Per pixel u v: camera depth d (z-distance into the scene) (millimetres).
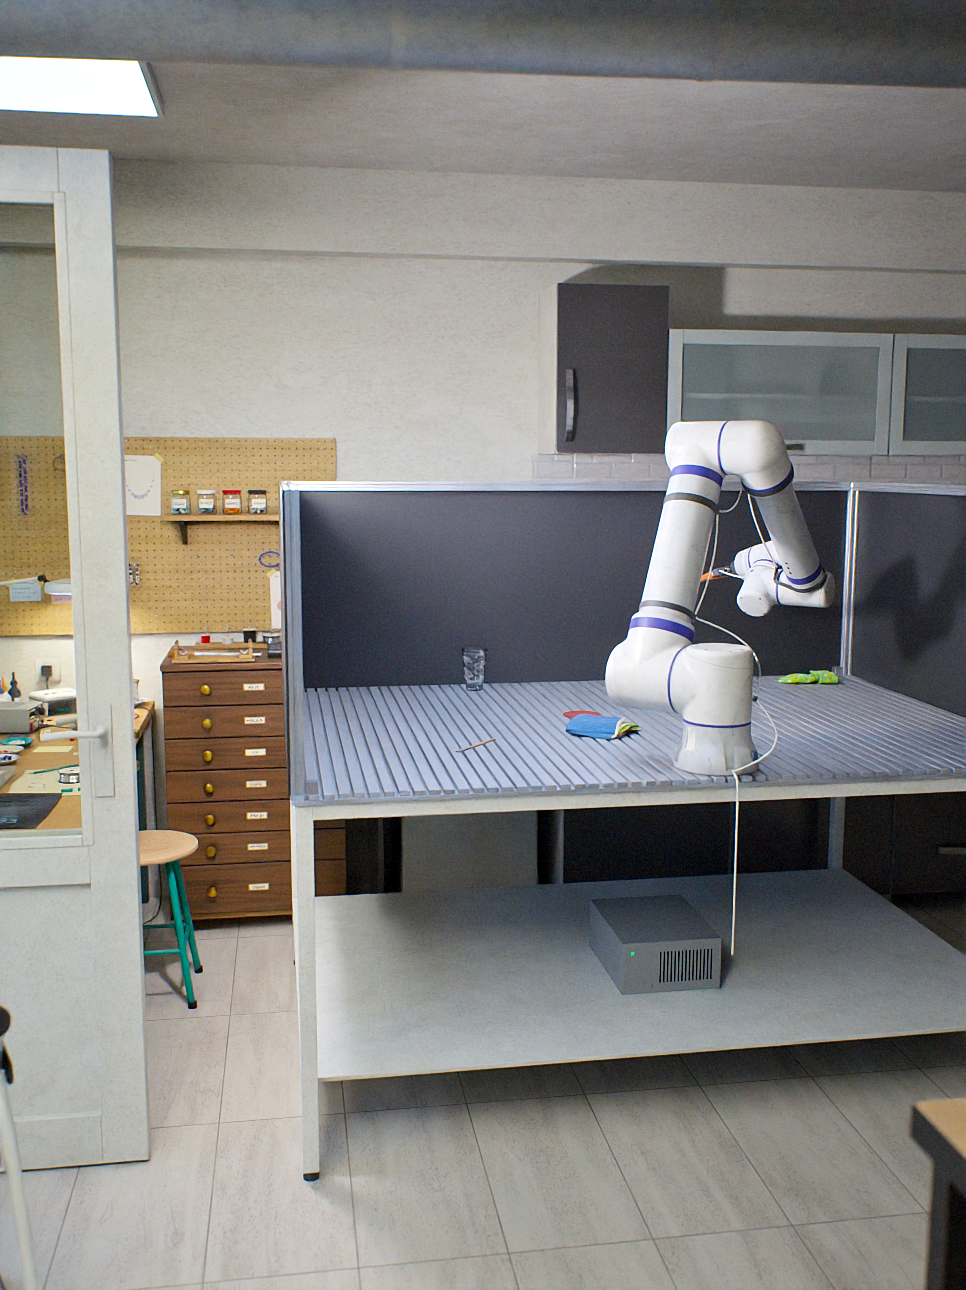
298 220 4326
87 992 2842
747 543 4146
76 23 2234
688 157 4161
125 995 2839
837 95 3457
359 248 4371
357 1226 2667
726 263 4593
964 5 2415
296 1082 3286
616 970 3330
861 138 3912
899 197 4652
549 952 3570
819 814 4417
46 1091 2860
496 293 4567
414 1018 3143
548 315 4433
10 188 2558
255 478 4503
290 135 3898
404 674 4013
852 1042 3524
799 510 3233
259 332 4455
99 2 2214
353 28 2292
